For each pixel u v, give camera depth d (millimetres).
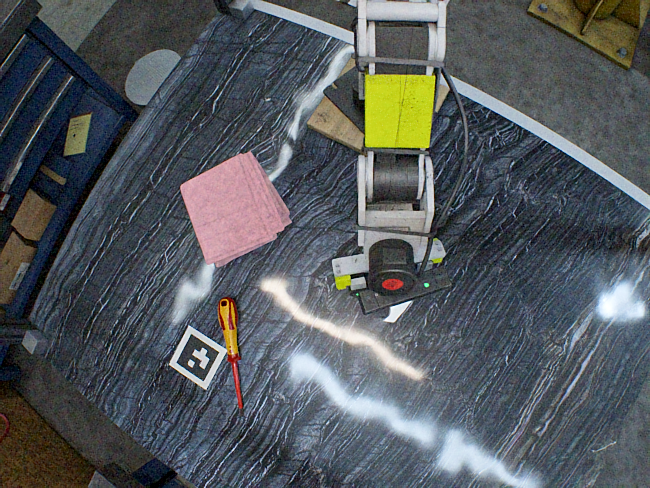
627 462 1230
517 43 1600
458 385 611
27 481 1106
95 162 1470
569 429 574
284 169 704
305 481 602
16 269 1330
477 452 585
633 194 639
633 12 1486
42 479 1156
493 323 623
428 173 408
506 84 1566
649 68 1524
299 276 667
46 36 949
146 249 701
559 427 577
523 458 574
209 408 639
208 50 771
